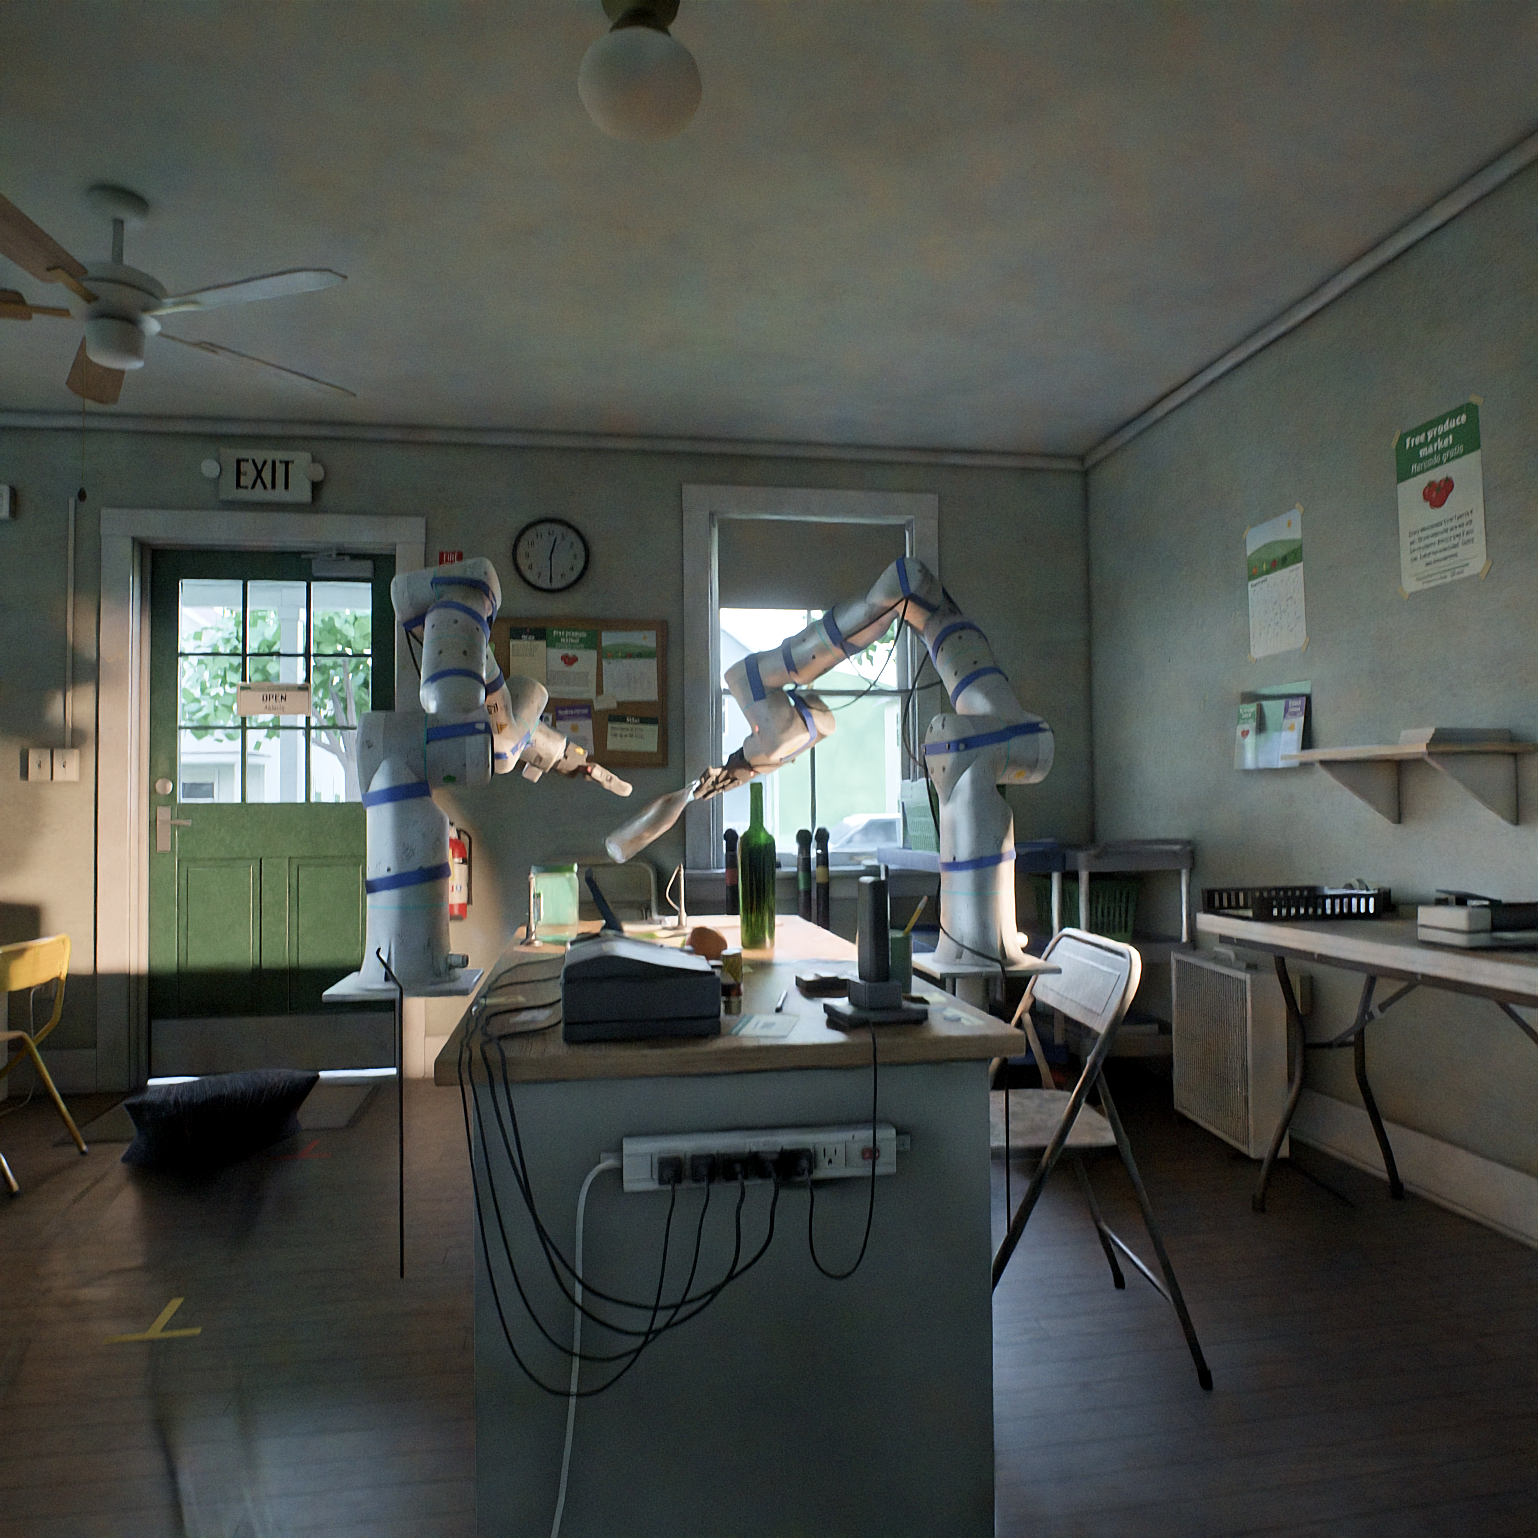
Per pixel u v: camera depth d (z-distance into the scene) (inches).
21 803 155.41
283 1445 67.73
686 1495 48.99
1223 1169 118.03
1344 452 120.83
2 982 115.20
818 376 148.46
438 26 80.80
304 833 165.47
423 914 64.86
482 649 72.27
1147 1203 73.57
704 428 168.31
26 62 83.48
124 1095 153.69
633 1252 48.97
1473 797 103.26
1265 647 135.51
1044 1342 80.26
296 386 149.36
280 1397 73.41
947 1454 51.06
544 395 154.08
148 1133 112.68
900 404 159.09
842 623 83.01
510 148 96.16
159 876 161.82
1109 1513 60.42
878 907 54.43
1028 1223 103.54
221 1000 162.89
